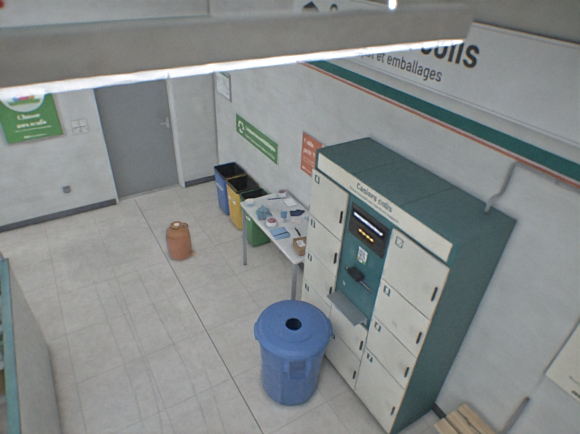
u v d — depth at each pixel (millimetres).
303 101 3806
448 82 2386
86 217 5486
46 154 4952
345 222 2866
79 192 5409
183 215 5604
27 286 4392
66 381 3484
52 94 4637
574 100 1838
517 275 2364
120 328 3976
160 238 5167
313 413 3332
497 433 2827
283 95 4086
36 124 4715
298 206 4306
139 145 5667
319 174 2951
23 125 4651
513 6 1975
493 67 2125
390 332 2726
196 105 5630
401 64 2652
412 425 3273
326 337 3087
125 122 5405
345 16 807
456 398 3096
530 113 2026
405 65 2626
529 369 2462
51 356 3683
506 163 2236
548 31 1873
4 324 2627
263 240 5097
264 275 4672
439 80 2436
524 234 2257
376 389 3077
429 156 2692
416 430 3240
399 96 2771
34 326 3423
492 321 2609
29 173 4962
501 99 2136
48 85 608
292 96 3947
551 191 2064
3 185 4878
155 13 4772
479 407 2911
